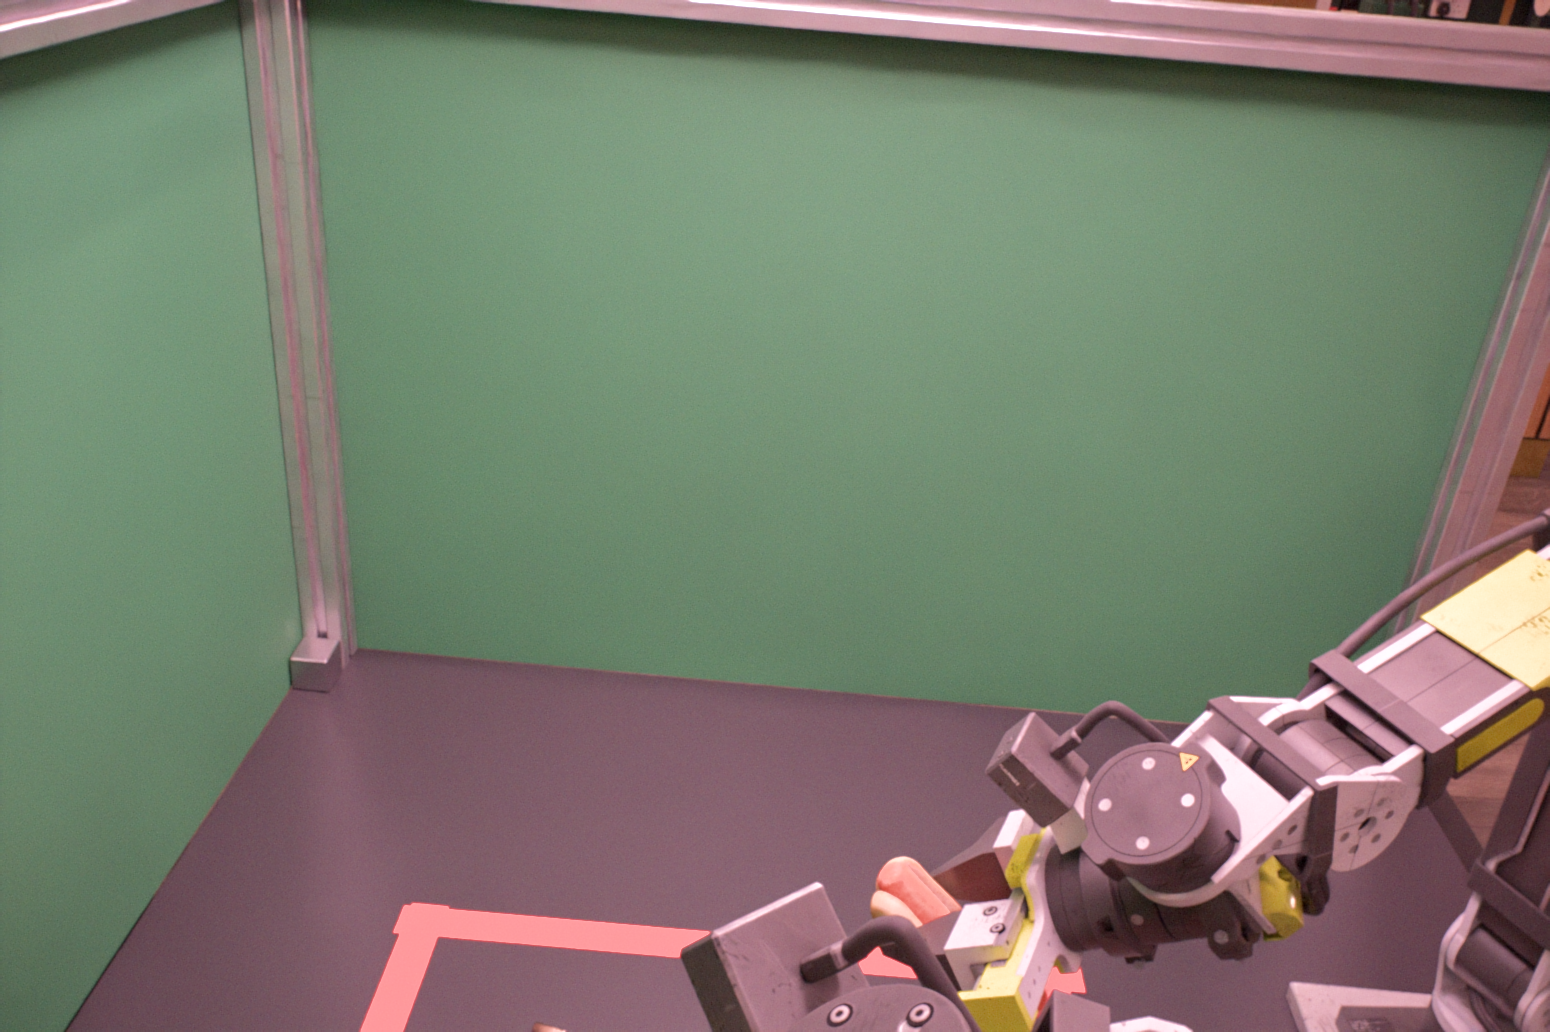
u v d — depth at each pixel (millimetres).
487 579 1316
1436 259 1126
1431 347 1161
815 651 1334
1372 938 1095
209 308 1044
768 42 1076
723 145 1114
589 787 1193
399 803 1155
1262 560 1262
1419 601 1229
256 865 1076
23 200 787
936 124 1098
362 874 1076
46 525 843
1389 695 669
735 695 1336
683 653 1343
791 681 1352
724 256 1157
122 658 955
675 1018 969
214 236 1042
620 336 1195
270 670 1237
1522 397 1135
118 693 954
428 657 1356
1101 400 1198
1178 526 1251
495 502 1277
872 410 1214
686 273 1166
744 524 1274
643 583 1309
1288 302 1149
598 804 1173
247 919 1024
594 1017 965
